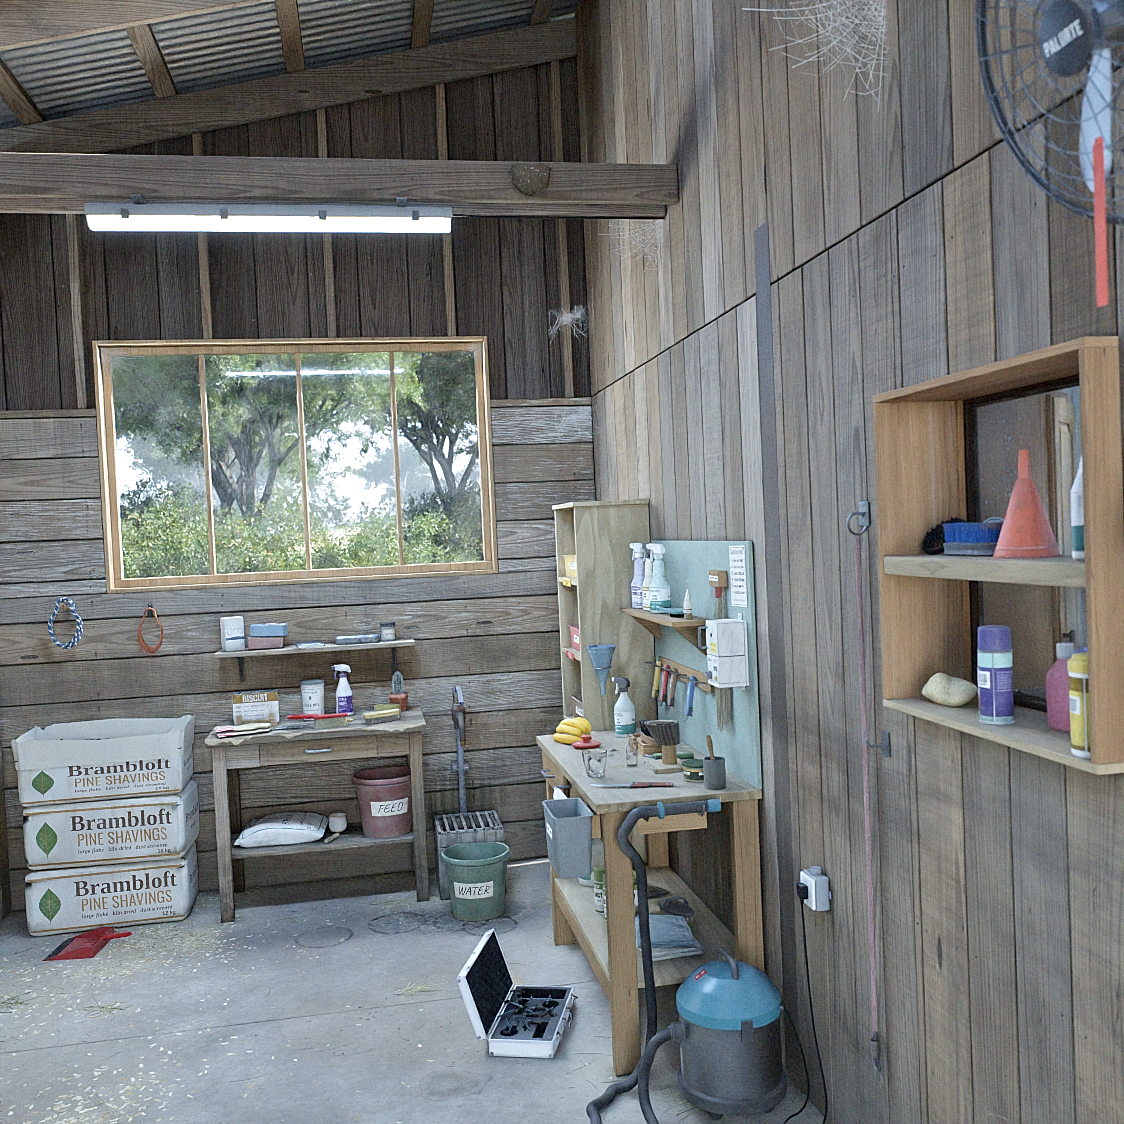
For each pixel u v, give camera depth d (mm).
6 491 5234
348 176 3830
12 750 4866
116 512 5400
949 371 2268
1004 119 1551
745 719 3568
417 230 3981
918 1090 2558
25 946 4810
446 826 5253
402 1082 3459
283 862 5514
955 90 2193
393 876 5569
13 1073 3638
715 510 3818
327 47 5347
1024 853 2088
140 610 5359
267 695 5231
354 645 5361
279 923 4957
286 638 5490
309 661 5513
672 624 3834
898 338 2472
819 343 2895
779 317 3159
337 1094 3405
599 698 4675
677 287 4129
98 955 4664
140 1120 3303
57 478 5274
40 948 4778
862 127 2594
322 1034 3824
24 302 5335
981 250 2130
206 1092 3454
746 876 3504
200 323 5488
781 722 3297
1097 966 1891
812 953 3149
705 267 3793
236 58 5200
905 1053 2612
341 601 5536
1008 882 2146
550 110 5770
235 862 5422
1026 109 1967
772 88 3123
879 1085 2761
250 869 5485
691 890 4297
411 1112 3279
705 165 3738
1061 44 1317
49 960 4629
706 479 3900
